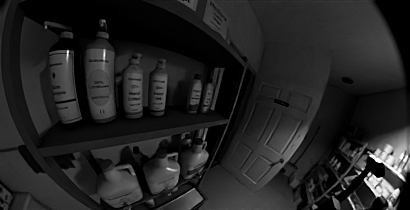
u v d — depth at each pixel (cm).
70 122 12.9
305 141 126.1
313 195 56.3
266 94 104.3
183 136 70.8
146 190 40.5
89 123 17.8
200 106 45.9
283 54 75.8
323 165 71.5
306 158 120.7
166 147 64.8
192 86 36.7
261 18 52.5
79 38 11.9
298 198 81.4
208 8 16.7
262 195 119.1
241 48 63.1
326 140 80.3
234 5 36.2
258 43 79.8
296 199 85.0
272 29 59.8
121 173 28.4
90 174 33.9
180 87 49.8
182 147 59.6
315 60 41.9
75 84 12.1
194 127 31.9
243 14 44.9
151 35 20.7
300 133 71.1
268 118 107.3
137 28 16.0
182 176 53.6
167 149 66.4
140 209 50.5
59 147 8.1
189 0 10.9
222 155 189.0
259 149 121.3
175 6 10.4
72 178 25.6
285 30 48.6
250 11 46.3
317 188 57.3
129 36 19.9
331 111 68.3
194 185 83.4
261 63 107.5
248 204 106.1
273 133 102.7
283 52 74.7
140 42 25.5
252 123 128.6
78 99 14.0
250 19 52.0
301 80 66.2
